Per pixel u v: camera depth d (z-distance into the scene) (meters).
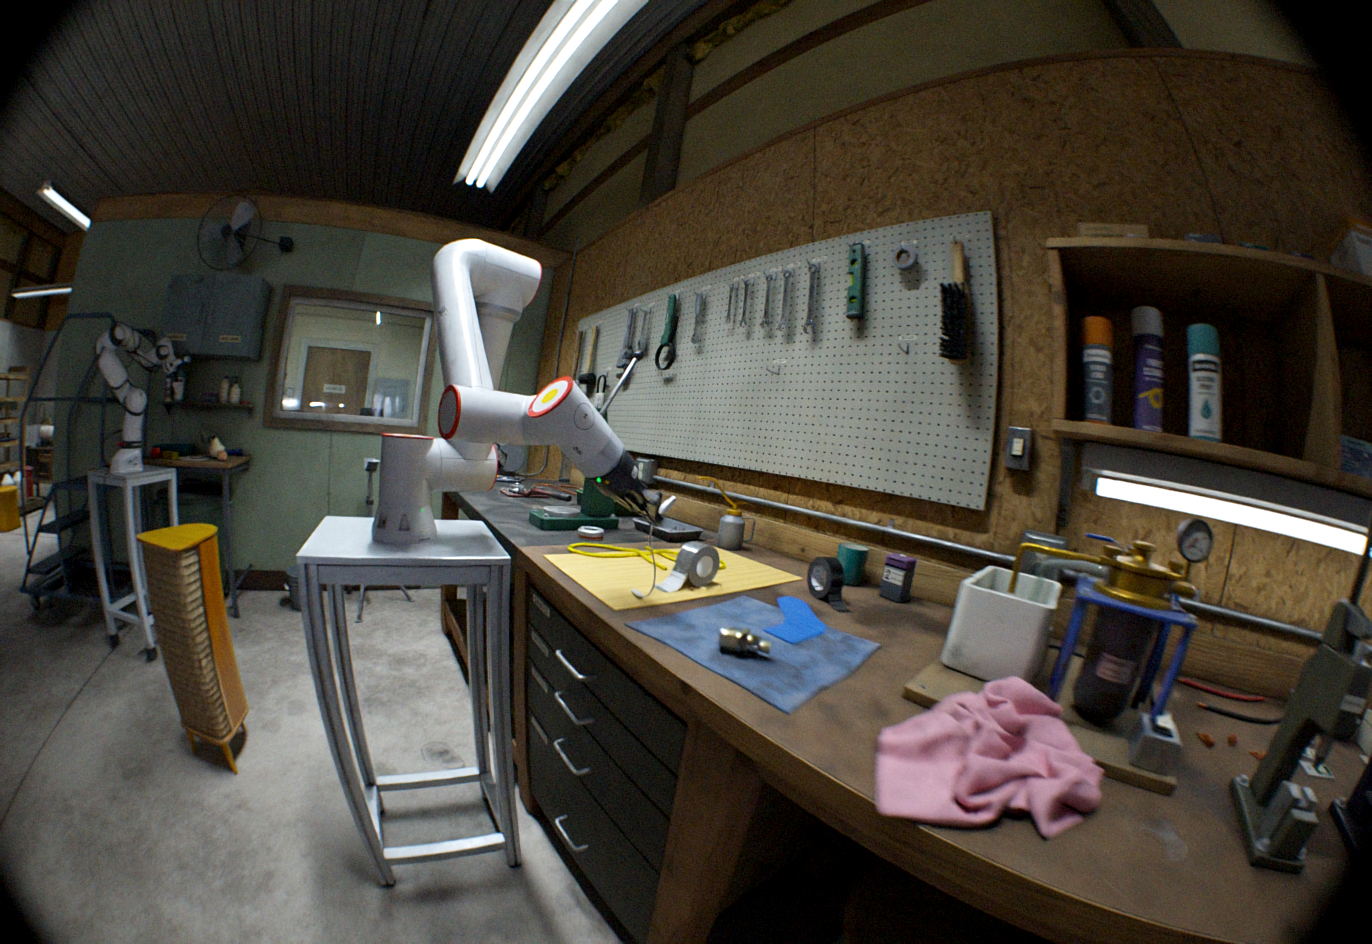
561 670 0.881
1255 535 0.318
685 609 0.770
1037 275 0.714
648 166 2.078
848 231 1.134
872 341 1.068
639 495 0.704
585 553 1.027
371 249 2.196
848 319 1.125
